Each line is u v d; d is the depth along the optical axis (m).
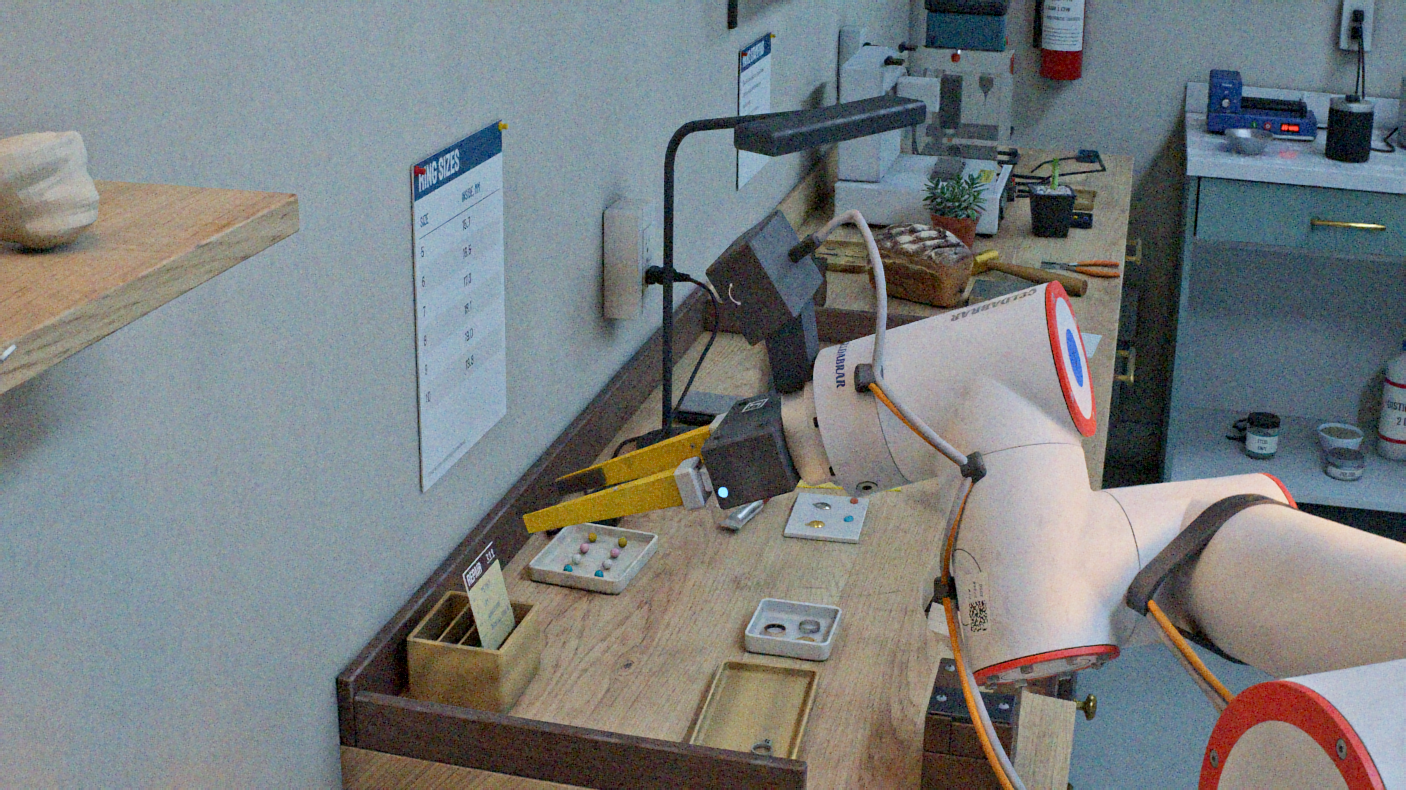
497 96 1.708
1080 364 0.947
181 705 1.204
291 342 1.328
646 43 2.194
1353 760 0.485
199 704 1.229
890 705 1.547
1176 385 4.033
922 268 2.741
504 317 1.772
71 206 0.831
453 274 1.629
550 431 1.955
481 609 1.522
